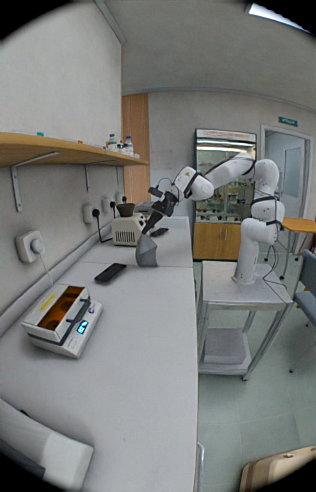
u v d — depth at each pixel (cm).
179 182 62.8
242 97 184.6
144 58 118.4
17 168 41.0
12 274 42.6
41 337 31.5
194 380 29.0
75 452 11.7
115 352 35.7
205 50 100.7
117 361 33.5
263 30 54.5
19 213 44.9
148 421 21.4
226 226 229.6
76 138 70.0
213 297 73.0
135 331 41.9
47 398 22.6
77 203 79.2
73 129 66.0
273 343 120.0
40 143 26.8
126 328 42.8
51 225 61.6
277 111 182.6
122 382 28.8
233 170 64.6
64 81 49.3
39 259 55.4
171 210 62.2
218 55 106.0
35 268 53.3
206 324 77.5
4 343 32.4
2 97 26.3
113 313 47.9
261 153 214.7
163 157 239.6
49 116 48.8
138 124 222.6
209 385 96.2
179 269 70.2
